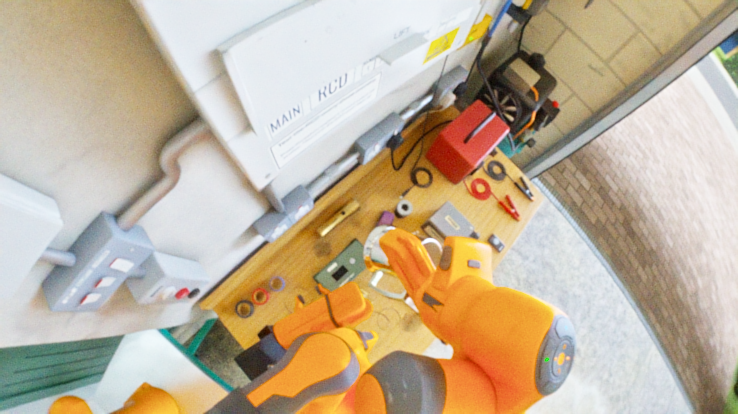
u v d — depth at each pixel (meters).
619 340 1.625
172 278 0.369
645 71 0.720
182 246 0.429
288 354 0.317
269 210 0.615
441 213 0.795
